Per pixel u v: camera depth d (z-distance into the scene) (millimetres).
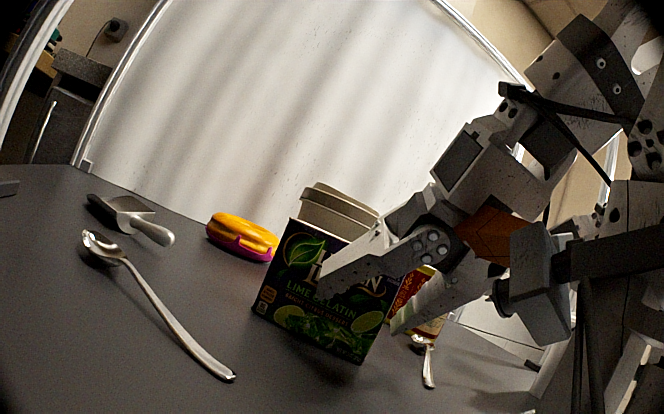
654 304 75
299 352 200
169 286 199
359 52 584
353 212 323
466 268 181
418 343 319
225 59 500
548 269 101
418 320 215
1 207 134
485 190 158
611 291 76
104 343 102
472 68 696
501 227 141
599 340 74
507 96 143
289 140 564
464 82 692
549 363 301
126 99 444
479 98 711
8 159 776
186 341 137
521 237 120
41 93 525
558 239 235
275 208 573
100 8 823
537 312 102
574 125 131
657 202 65
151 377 102
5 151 763
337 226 327
